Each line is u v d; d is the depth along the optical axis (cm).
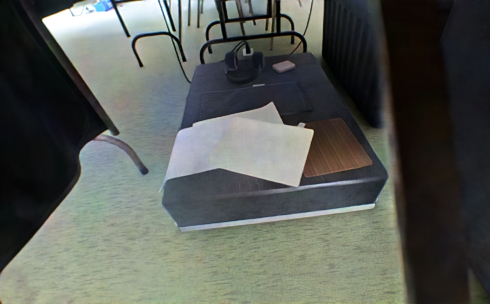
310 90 88.9
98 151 95.6
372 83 85.5
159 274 59.0
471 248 53.4
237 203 59.3
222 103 85.5
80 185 82.8
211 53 161.8
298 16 210.1
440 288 7.9
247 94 88.7
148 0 323.6
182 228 65.5
